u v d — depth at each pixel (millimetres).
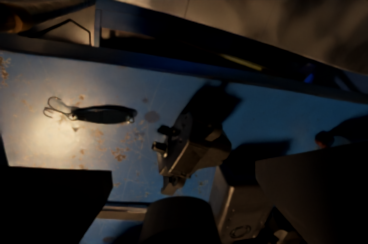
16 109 163
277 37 170
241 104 197
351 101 221
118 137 193
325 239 70
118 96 172
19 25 261
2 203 57
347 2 165
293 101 206
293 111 212
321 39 177
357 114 232
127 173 218
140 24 648
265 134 223
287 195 90
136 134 195
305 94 204
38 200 68
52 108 168
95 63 156
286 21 164
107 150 199
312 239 76
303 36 173
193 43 632
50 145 185
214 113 197
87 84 163
